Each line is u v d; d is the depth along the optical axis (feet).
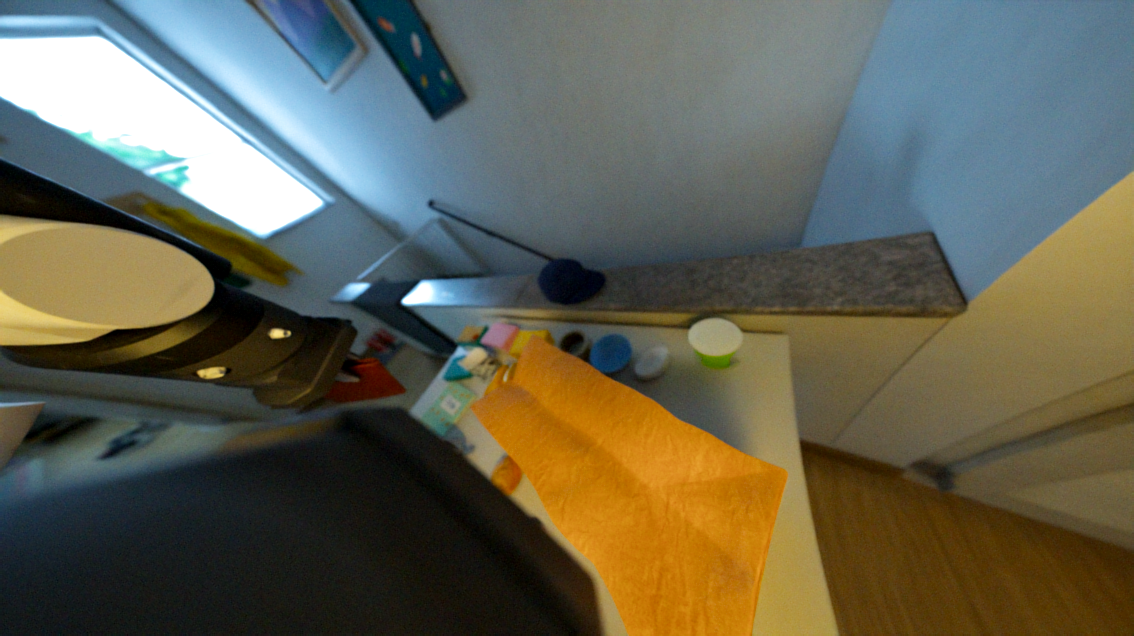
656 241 5.765
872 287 1.509
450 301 3.727
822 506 2.905
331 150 7.583
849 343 1.714
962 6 1.887
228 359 0.905
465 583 0.178
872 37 3.158
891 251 1.598
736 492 0.735
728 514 0.716
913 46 2.311
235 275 7.398
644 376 1.813
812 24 3.174
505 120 4.970
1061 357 1.442
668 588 0.689
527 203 6.275
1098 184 1.029
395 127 6.114
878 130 2.509
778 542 1.208
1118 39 1.101
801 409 2.533
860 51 3.225
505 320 3.008
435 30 4.441
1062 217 1.088
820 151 3.838
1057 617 2.394
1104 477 1.880
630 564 0.718
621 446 0.927
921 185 1.771
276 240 7.996
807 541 1.186
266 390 1.136
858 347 1.718
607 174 4.989
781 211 4.508
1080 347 1.388
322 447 0.204
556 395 1.171
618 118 4.259
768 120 3.742
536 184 5.758
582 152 4.852
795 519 1.227
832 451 2.915
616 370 1.907
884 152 2.308
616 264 6.784
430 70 4.870
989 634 2.403
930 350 1.590
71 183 6.438
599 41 3.741
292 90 6.551
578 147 4.813
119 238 0.683
